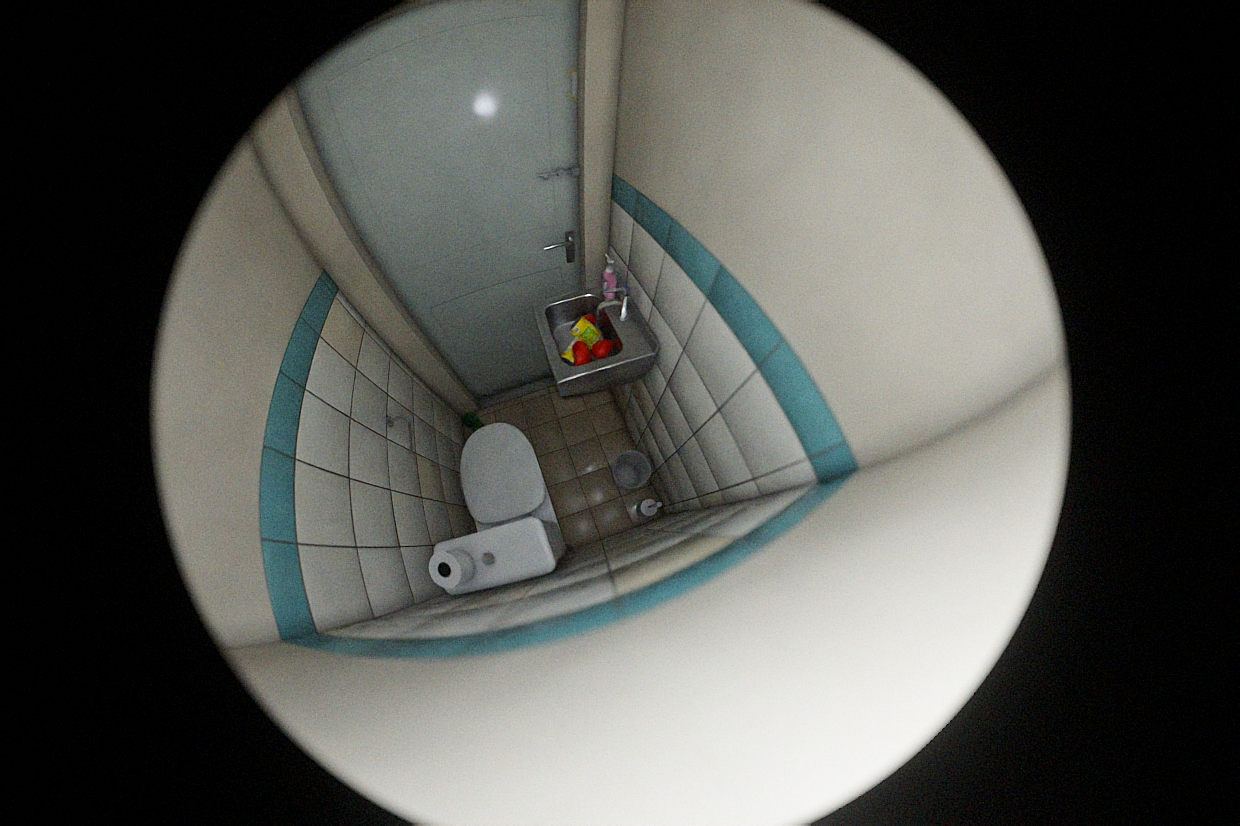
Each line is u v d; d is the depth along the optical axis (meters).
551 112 0.462
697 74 0.208
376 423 0.723
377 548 0.518
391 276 0.727
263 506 0.201
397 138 0.329
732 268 0.433
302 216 0.288
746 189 0.309
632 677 0.114
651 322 0.859
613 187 0.708
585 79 0.346
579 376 0.847
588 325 0.946
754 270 0.385
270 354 0.280
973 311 0.084
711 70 0.182
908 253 0.137
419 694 0.097
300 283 0.371
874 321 0.217
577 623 0.239
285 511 0.257
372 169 0.365
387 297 0.725
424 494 0.906
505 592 0.552
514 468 1.095
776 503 0.413
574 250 1.008
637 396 1.279
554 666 0.150
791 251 0.297
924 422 0.177
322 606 0.241
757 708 0.053
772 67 0.110
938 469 0.116
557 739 0.063
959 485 0.077
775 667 0.074
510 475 1.081
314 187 0.251
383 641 0.213
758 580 0.182
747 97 0.183
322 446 0.436
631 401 1.406
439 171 0.498
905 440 0.208
